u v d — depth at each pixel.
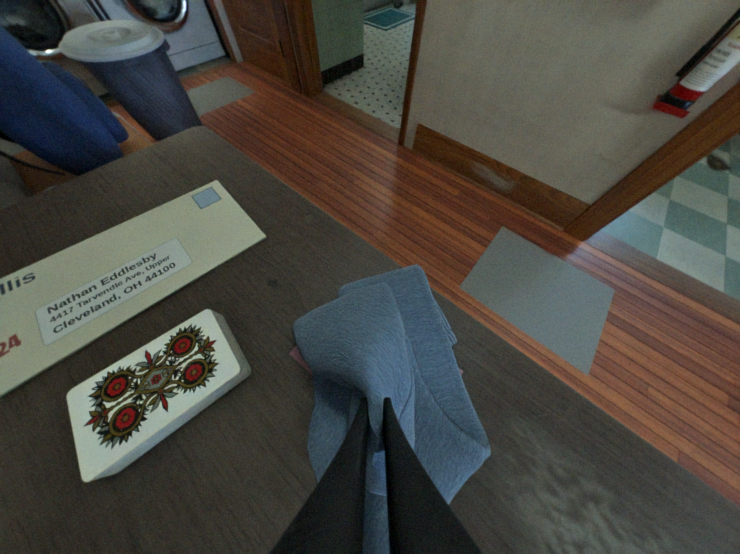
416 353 0.160
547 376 0.172
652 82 0.787
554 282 1.127
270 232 0.226
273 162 1.473
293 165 1.467
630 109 0.857
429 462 0.125
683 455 0.809
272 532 0.127
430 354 0.161
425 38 1.120
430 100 1.299
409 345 0.157
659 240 1.290
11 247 0.206
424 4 1.024
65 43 1.078
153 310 0.184
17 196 0.643
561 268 1.169
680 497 0.141
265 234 0.224
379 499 0.122
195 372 0.149
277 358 0.170
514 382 0.169
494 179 1.348
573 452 0.150
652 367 0.951
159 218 0.225
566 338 0.994
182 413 0.138
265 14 1.653
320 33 1.723
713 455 0.812
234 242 0.215
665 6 0.684
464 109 1.218
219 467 0.139
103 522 0.126
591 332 1.012
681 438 0.833
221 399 0.156
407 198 1.366
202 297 0.191
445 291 1.080
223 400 0.156
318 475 0.134
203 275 0.199
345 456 0.068
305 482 0.137
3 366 0.158
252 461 0.141
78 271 0.194
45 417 0.147
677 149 0.837
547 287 1.112
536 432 0.155
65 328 0.171
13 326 0.170
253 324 0.182
